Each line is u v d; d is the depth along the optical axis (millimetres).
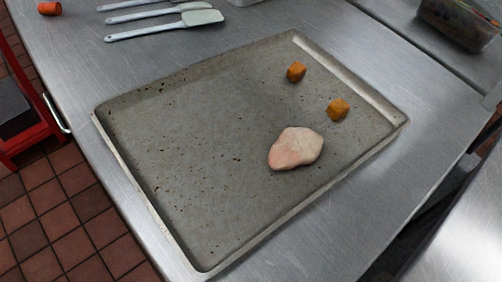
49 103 596
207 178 430
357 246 404
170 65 552
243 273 366
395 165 491
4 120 1184
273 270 372
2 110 1211
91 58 539
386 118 548
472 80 669
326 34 678
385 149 508
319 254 391
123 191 403
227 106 512
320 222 417
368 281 1025
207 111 500
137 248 1223
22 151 1388
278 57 604
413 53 689
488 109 610
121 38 573
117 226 1261
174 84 516
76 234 1214
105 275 1145
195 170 435
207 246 376
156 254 364
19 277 1080
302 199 429
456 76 668
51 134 1342
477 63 718
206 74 547
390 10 797
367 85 557
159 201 401
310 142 447
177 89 519
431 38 746
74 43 557
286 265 378
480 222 452
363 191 455
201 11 637
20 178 1311
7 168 1326
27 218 1215
